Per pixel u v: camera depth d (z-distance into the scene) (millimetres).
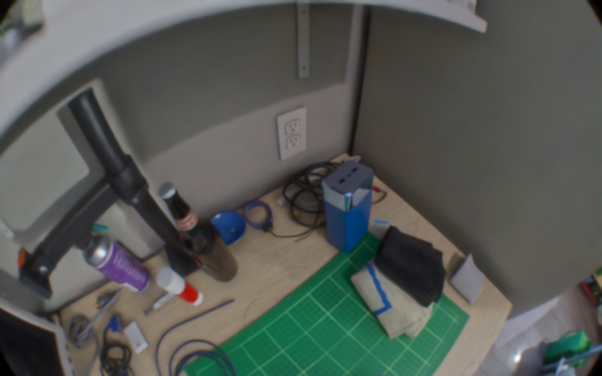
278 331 325
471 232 395
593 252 124
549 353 473
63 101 161
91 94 152
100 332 273
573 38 73
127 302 334
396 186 550
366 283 346
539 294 248
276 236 441
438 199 448
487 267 377
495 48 202
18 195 147
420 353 279
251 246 436
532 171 232
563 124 153
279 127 441
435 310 328
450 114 337
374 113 499
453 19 129
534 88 177
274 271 402
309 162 584
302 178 542
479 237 379
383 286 338
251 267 406
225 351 296
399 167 513
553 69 133
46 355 108
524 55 166
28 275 109
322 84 440
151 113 271
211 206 466
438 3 107
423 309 308
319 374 274
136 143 280
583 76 88
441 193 434
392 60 381
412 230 451
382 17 337
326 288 376
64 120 176
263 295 370
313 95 446
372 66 430
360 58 450
